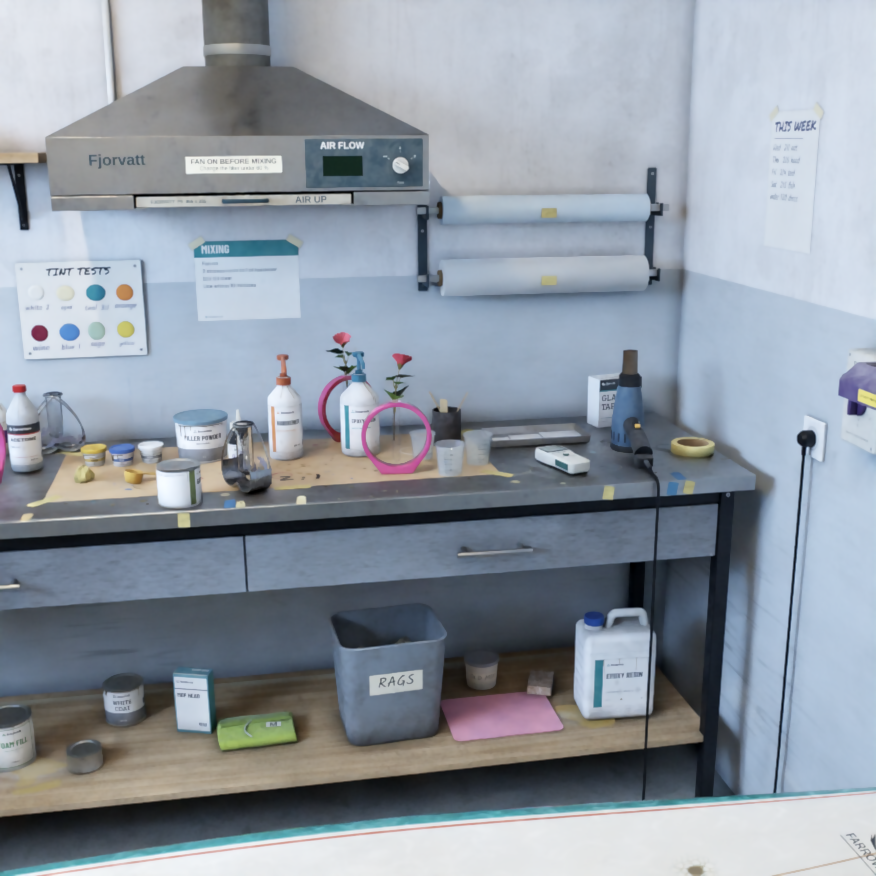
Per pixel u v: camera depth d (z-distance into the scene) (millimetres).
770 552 2527
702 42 2737
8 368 2682
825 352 2239
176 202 2280
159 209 2654
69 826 2664
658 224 2901
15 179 2570
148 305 2707
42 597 2255
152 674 2957
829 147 2180
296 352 2806
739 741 2742
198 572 2304
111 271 2661
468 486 2377
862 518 2135
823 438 2253
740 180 2576
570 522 2437
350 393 2579
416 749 2607
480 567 2424
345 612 2736
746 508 2638
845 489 2191
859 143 2073
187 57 2577
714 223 2730
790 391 2394
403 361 2417
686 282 2921
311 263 2756
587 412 3000
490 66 2714
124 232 2652
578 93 2772
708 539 2514
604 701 2713
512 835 1255
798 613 2409
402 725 2629
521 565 2441
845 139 2120
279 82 2361
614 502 2450
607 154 2827
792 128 2318
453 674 2982
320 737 2663
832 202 2181
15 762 2514
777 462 2470
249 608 2961
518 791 2808
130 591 2287
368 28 2637
